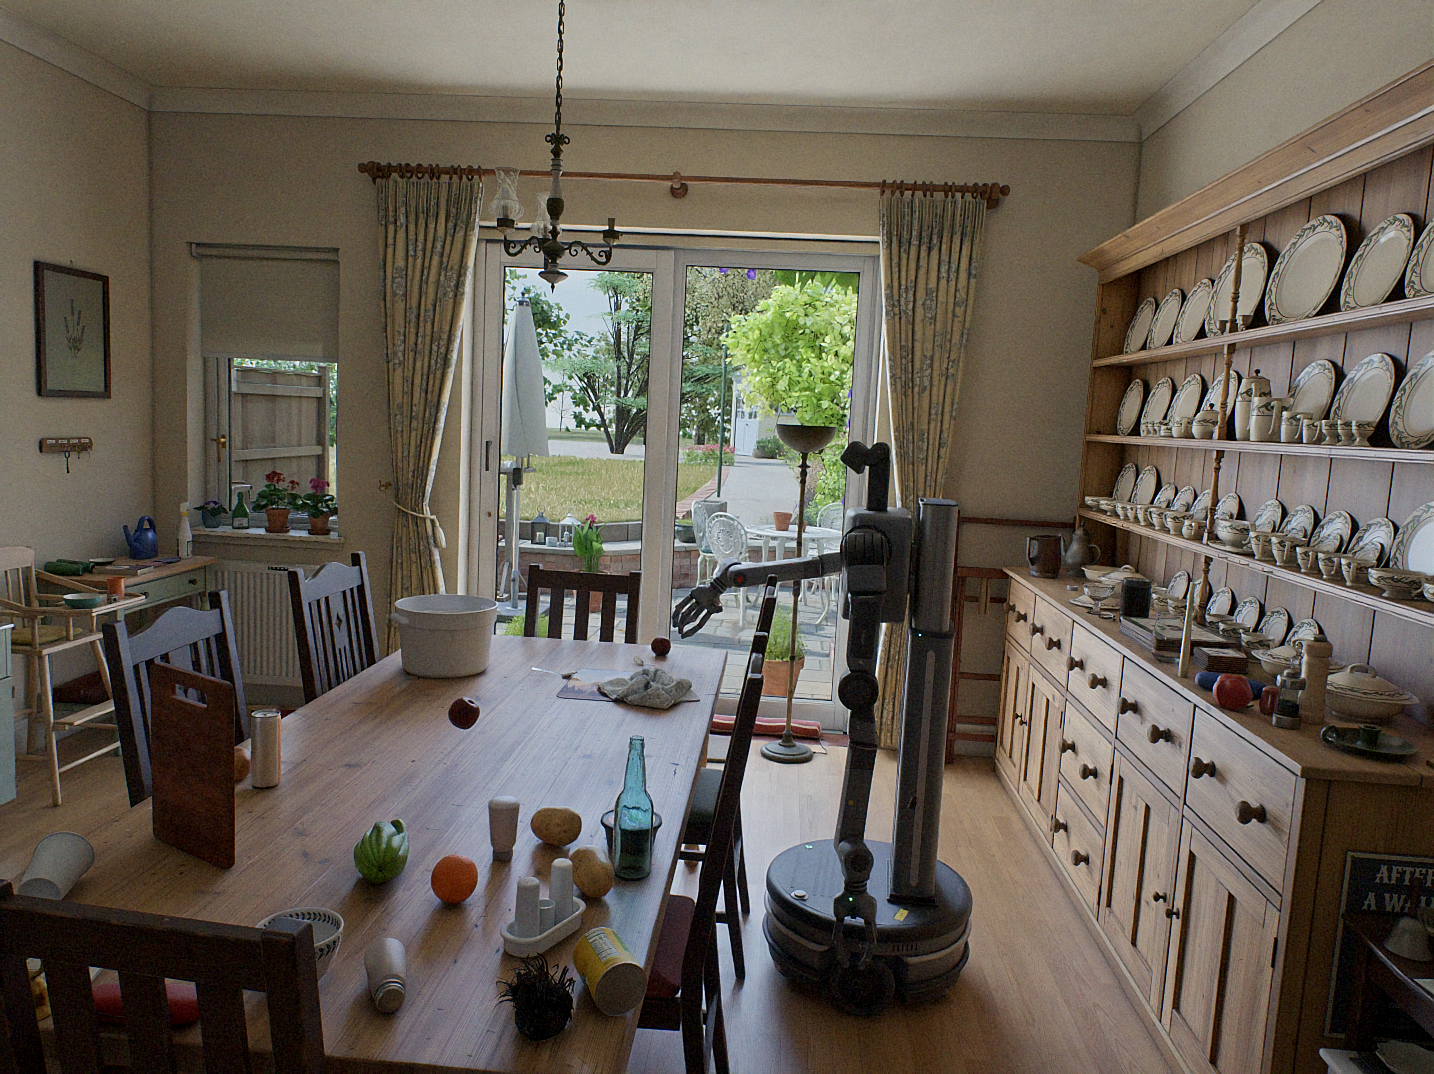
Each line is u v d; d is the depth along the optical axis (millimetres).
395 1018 1341
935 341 4590
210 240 4922
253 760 2091
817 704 5184
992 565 4816
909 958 2666
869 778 2625
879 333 4891
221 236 4915
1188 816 2509
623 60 4098
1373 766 1964
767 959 2961
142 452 4979
